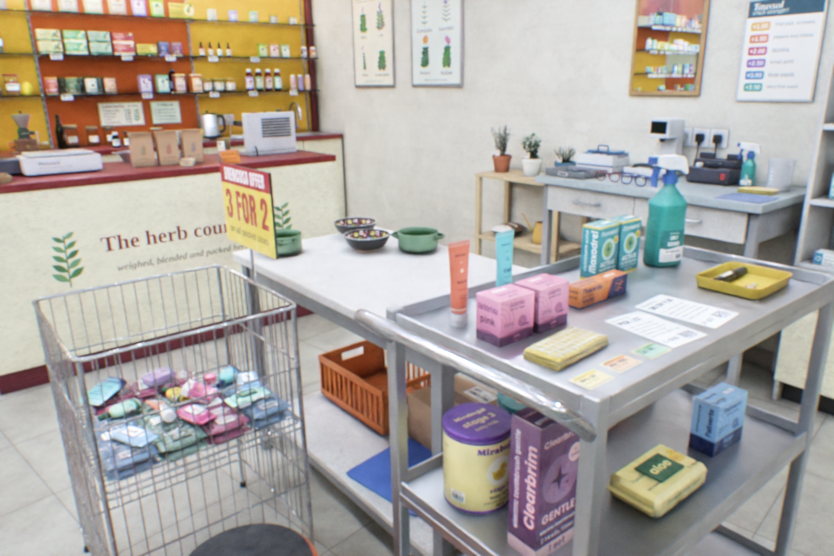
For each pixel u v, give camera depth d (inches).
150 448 57.58
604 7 128.14
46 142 163.02
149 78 179.84
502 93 154.07
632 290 49.80
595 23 130.45
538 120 147.08
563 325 42.84
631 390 32.29
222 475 86.74
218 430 60.22
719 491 46.75
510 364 34.84
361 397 85.74
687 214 101.28
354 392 86.53
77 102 176.05
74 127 171.66
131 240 117.64
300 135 217.47
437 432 56.77
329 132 219.74
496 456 43.21
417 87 178.40
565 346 37.76
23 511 79.90
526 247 142.03
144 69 184.99
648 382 33.25
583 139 138.41
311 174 138.46
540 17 140.87
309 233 141.43
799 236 96.96
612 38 128.12
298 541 49.93
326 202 142.44
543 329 41.70
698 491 46.78
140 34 182.28
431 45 169.80
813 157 93.31
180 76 185.09
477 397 80.11
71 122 176.20
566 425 29.46
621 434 54.46
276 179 133.46
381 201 203.43
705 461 50.45
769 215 96.06
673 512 44.55
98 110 179.53
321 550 72.53
